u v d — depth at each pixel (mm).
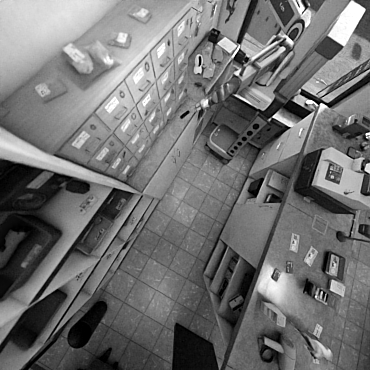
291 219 799
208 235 1611
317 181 722
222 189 1754
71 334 1087
